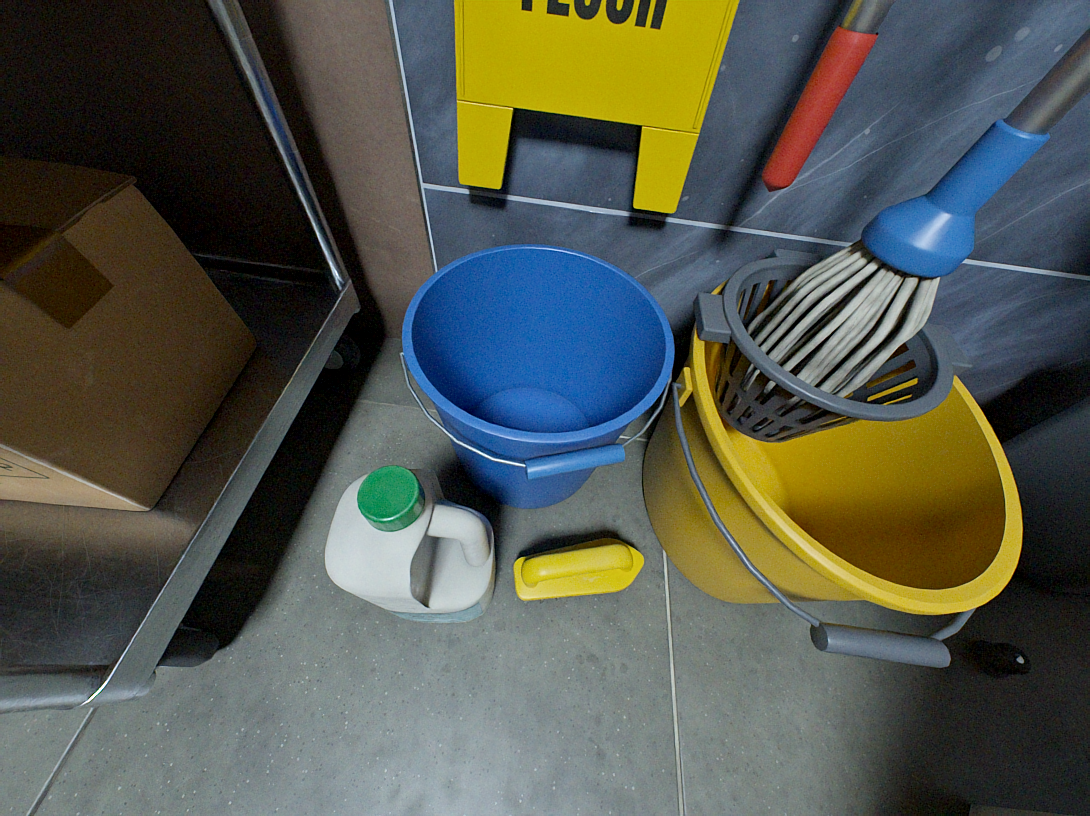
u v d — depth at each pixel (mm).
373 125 418
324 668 425
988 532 306
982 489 332
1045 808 407
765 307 470
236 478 366
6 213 274
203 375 399
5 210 275
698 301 393
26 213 275
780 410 423
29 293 255
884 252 297
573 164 419
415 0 328
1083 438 489
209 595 455
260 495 524
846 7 303
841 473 488
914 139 367
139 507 347
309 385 460
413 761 389
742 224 451
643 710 427
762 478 594
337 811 366
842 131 368
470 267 449
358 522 272
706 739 417
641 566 478
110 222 301
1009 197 398
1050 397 623
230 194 504
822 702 444
